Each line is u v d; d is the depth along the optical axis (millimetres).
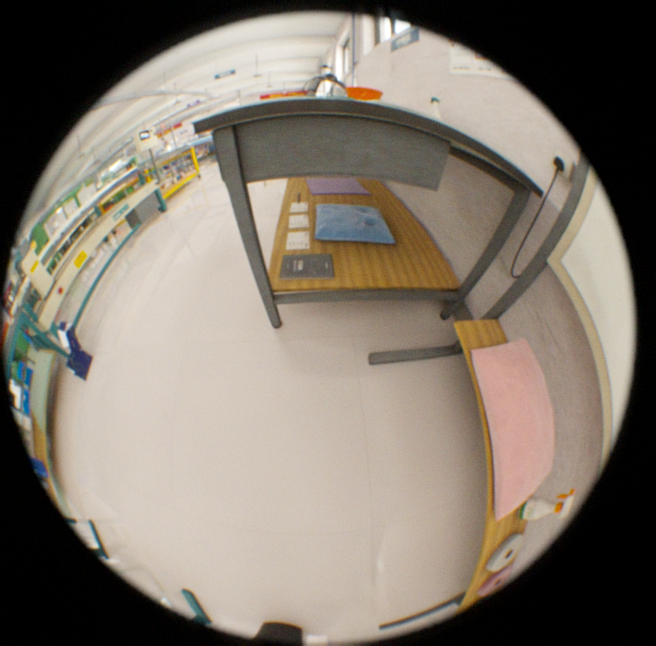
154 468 493
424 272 767
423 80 338
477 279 619
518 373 295
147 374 721
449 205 760
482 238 600
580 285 138
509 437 248
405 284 724
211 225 1403
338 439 625
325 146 287
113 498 307
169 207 1915
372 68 641
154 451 536
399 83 540
